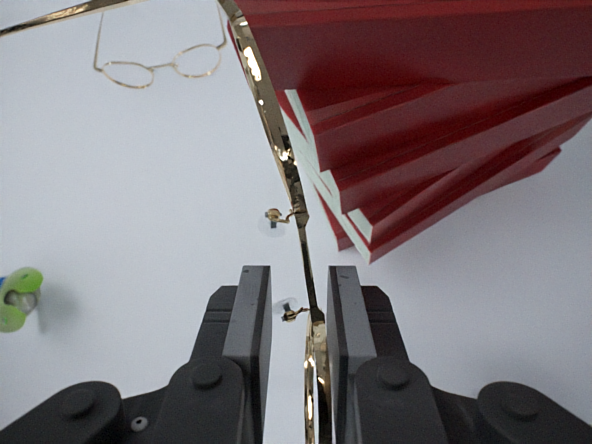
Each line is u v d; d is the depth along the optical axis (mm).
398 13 173
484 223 420
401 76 208
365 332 90
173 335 424
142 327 430
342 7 177
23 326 443
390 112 217
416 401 72
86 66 514
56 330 438
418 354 397
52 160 487
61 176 481
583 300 393
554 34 180
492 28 177
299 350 408
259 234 441
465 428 74
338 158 246
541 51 190
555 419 69
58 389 423
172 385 75
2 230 472
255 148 465
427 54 193
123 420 73
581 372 379
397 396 73
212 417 69
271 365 408
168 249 447
